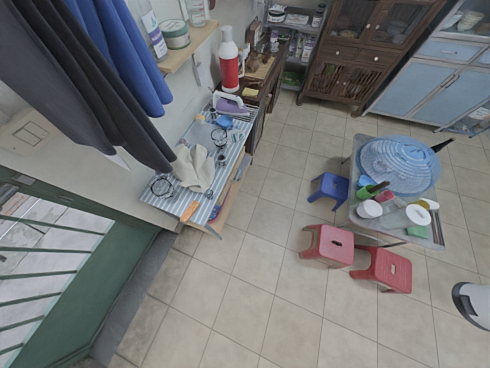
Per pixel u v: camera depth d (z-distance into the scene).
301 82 2.392
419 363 1.129
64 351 1.020
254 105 1.288
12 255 1.542
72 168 0.578
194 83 1.077
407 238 1.084
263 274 1.406
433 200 1.199
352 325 1.233
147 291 1.374
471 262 1.401
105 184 0.715
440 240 1.066
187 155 0.919
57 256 1.524
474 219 1.567
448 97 1.716
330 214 1.631
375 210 1.101
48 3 0.201
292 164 1.920
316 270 1.408
